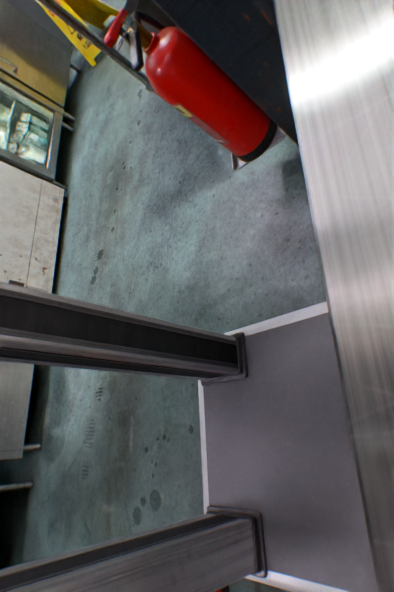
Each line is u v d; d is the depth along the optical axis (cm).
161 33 80.5
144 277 163.5
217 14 69.4
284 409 67.3
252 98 87.5
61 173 295.3
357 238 18.4
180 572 51.7
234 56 77.4
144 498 129.0
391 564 14.2
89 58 290.2
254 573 62.3
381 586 14.3
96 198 227.3
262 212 118.7
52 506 177.5
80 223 237.8
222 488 73.6
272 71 81.0
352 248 18.5
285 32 26.2
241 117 93.6
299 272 102.6
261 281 112.2
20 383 201.7
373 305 17.1
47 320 48.6
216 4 67.8
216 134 97.3
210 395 81.9
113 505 141.5
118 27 71.9
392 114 18.6
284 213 111.7
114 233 196.7
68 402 190.7
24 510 199.9
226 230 129.7
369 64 20.3
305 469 61.8
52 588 39.9
